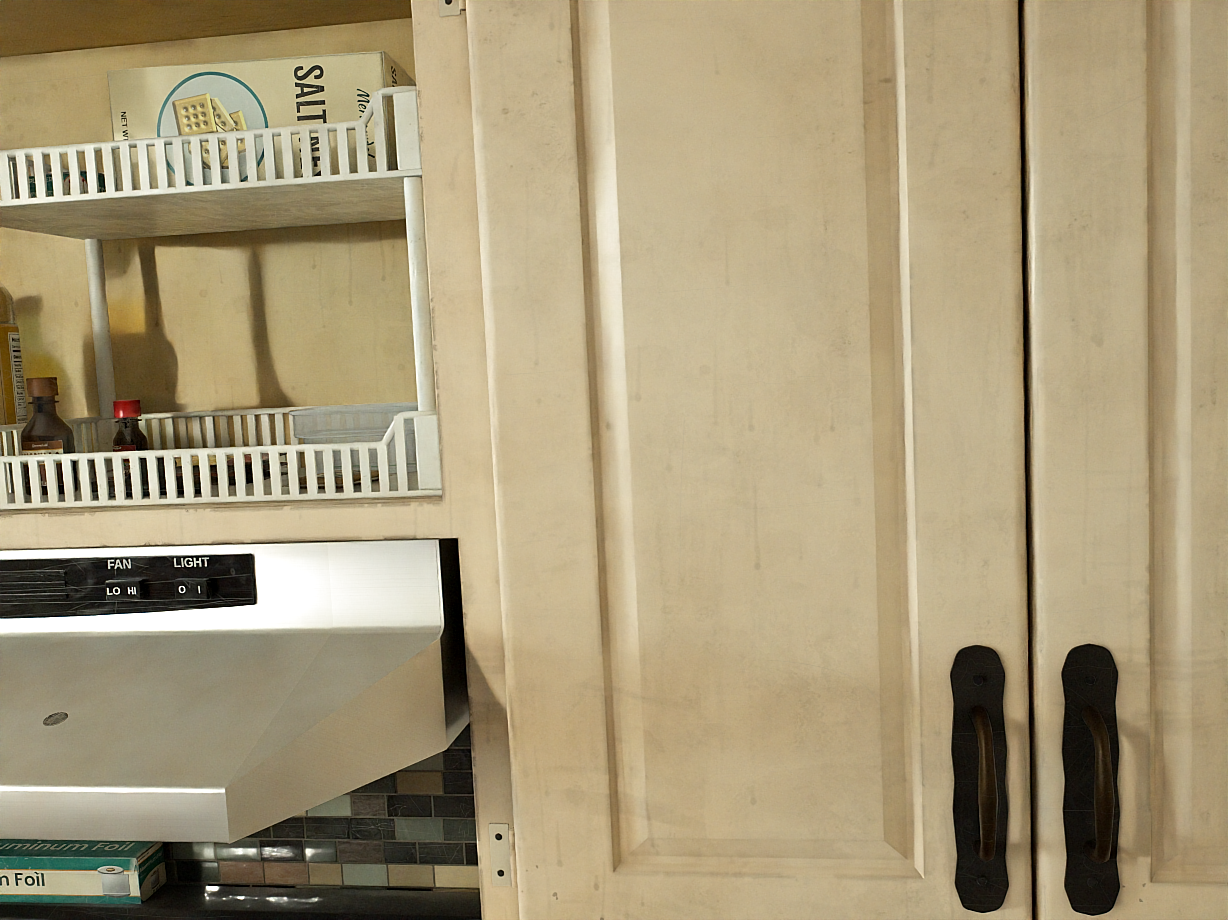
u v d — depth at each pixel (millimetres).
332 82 926
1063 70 718
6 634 881
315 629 844
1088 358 732
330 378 1151
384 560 832
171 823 682
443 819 1194
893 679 775
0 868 1196
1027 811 767
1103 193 721
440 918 1122
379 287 1134
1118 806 755
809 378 760
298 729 726
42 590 871
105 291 1121
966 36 724
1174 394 731
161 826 684
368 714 765
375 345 1141
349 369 1147
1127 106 714
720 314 764
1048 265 730
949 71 728
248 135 851
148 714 758
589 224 777
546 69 764
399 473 860
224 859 1235
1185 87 710
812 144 745
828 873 792
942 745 770
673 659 792
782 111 746
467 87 793
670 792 802
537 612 803
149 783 686
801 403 762
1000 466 747
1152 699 750
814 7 736
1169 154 718
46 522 873
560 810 815
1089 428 736
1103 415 734
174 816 682
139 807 684
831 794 786
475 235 803
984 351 741
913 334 747
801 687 781
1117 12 710
